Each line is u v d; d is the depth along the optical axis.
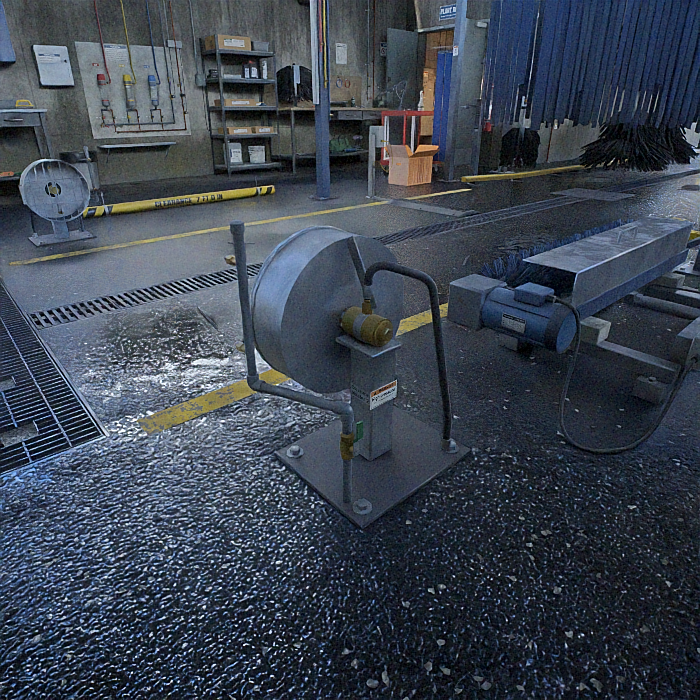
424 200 4.925
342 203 4.768
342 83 7.996
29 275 2.693
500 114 5.332
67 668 0.771
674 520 1.054
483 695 0.736
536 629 0.833
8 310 2.214
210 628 0.837
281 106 7.410
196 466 1.227
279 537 1.021
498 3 4.973
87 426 1.400
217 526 1.048
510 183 6.136
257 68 6.968
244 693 0.740
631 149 5.962
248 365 1.057
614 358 1.578
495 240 3.384
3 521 1.055
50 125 5.578
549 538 1.014
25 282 2.580
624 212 4.369
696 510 1.080
